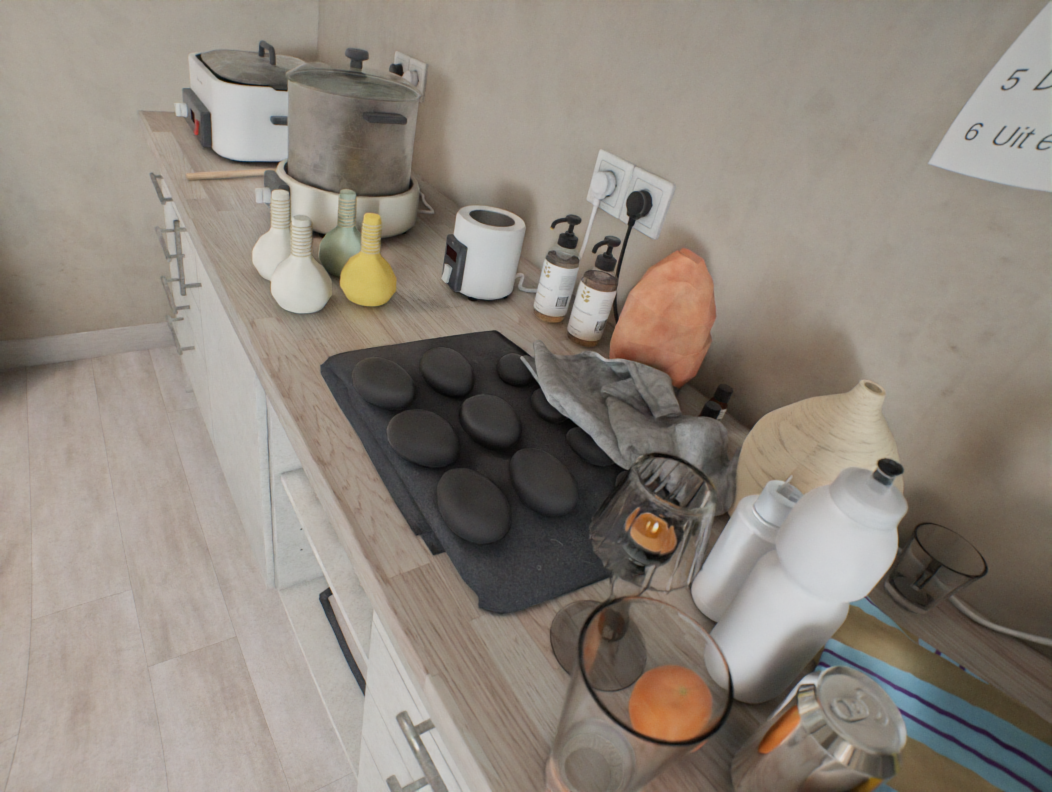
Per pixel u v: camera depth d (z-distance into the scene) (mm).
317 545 1005
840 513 390
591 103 983
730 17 752
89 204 1811
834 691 370
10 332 1892
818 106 685
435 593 521
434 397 725
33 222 1762
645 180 910
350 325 850
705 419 717
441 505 559
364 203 1032
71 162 1729
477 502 555
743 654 462
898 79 613
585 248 1058
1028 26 544
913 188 620
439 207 1320
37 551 1436
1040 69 540
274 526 1207
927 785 452
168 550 1519
